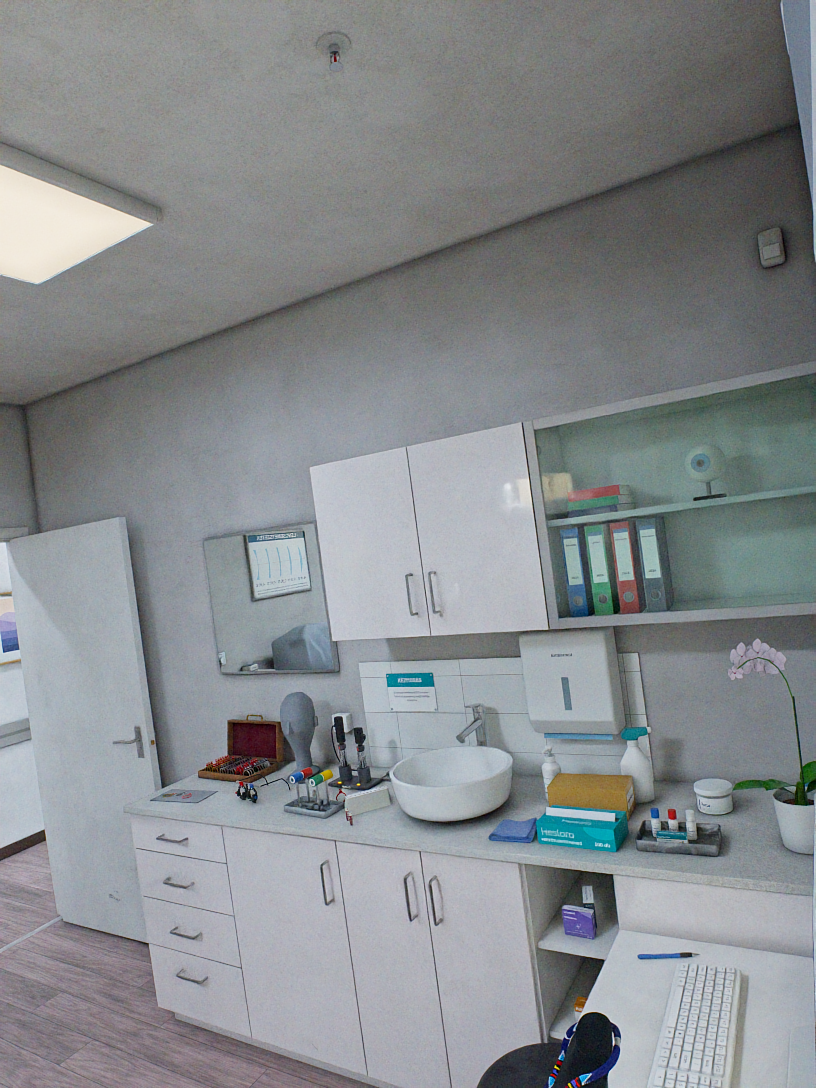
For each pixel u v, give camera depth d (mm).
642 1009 1443
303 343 2863
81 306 2594
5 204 1766
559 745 2421
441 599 2248
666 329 2164
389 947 2135
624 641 2294
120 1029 2744
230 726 3128
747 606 1803
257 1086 2350
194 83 1479
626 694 2294
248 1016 2468
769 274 2012
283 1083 2350
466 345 2504
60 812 3643
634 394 2225
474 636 2565
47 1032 2775
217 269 2438
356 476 2380
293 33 1374
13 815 4805
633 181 2181
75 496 3673
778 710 2077
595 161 2031
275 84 1519
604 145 1948
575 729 2280
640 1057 1312
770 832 1805
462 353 2513
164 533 3349
